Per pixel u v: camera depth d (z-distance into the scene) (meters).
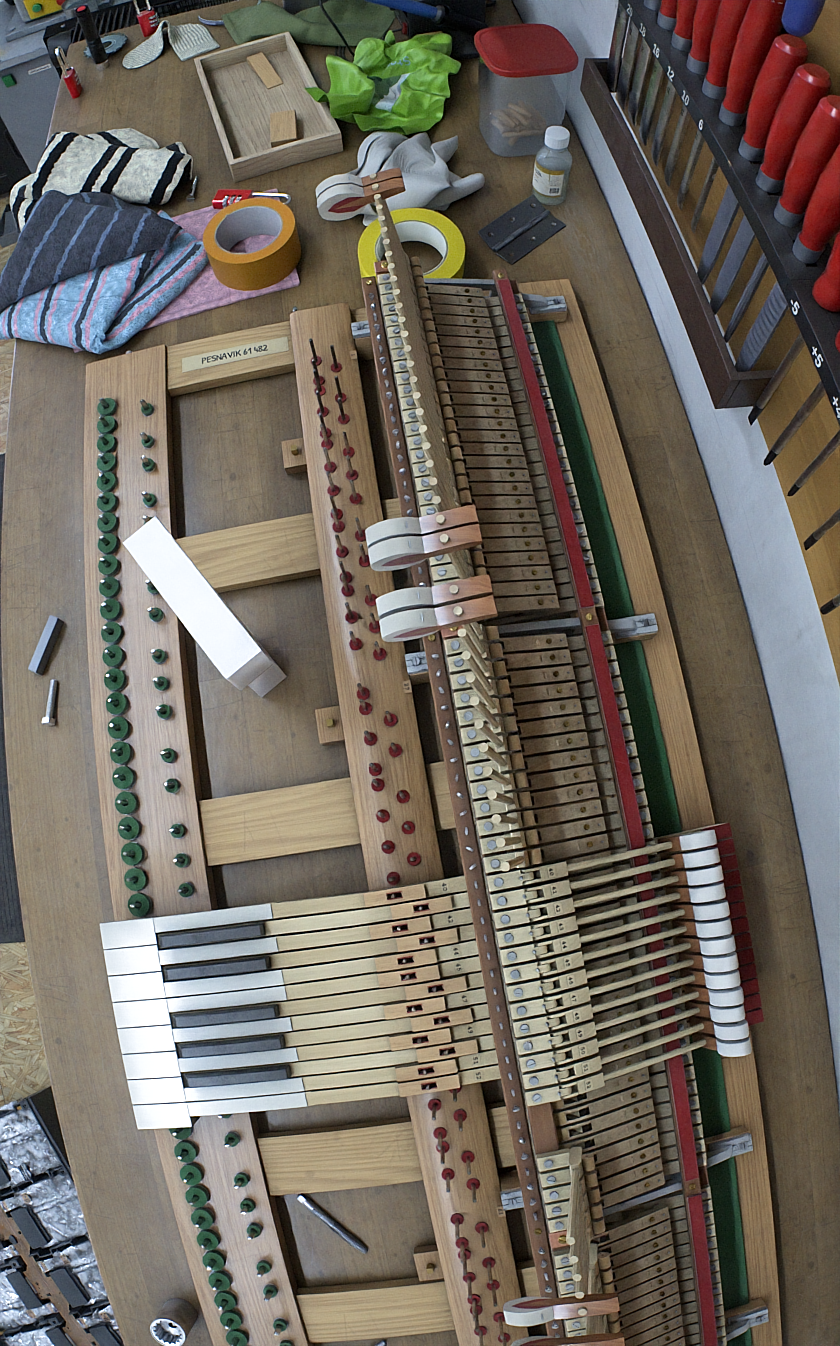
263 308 0.848
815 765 0.668
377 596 0.731
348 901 0.643
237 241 0.865
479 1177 0.611
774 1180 0.632
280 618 0.762
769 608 0.716
